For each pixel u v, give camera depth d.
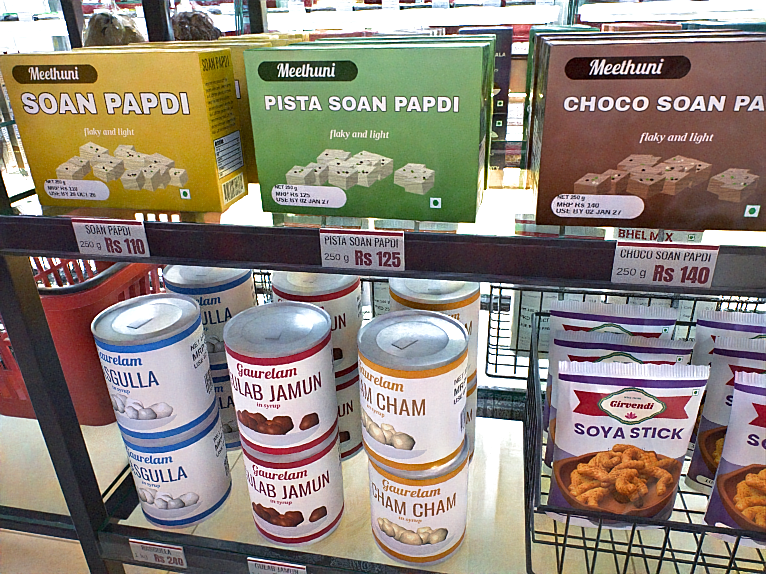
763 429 0.528
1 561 0.791
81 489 0.608
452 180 0.414
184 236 0.450
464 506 0.585
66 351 0.720
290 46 0.451
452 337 0.530
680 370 0.536
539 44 0.523
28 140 0.473
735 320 0.627
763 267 0.375
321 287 0.634
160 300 0.616
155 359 0.545
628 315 0.645
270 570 0.594
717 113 0.366
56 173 0.480
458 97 0.389
